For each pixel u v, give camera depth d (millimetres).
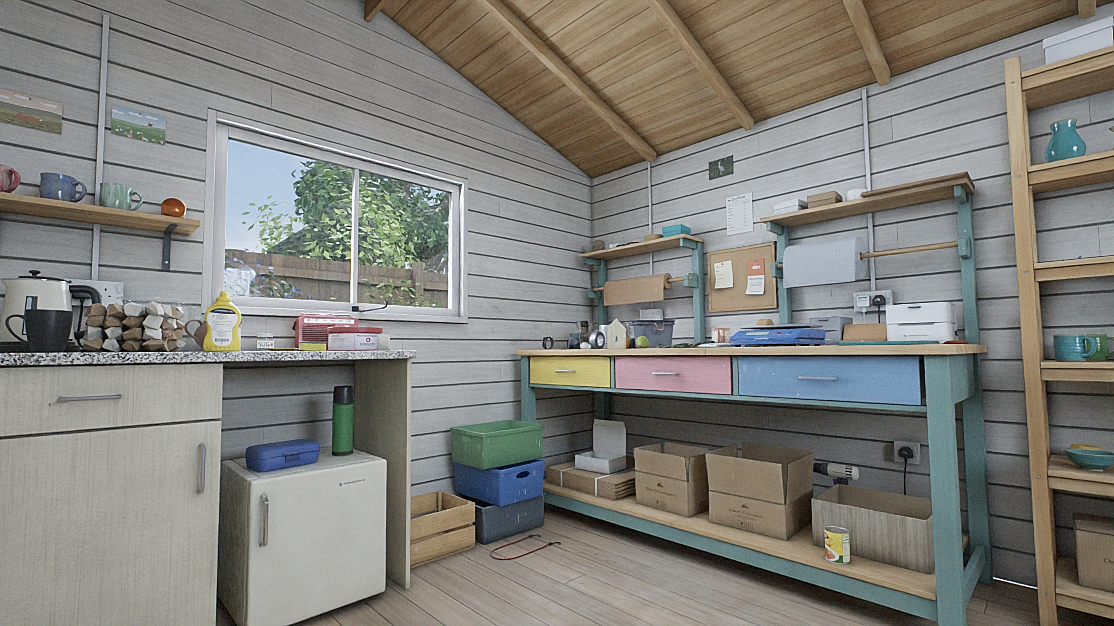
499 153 2965
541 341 3125
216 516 1478
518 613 1716
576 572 2029
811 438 2430
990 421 1966
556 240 3260
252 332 2029
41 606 1223
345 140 2331
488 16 2385
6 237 1571
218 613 1736
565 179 3347
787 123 2568
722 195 2807
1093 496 1760
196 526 1444
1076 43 1630
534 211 3138
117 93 1774
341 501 1735
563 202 3323
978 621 1636
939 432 1488
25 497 1214
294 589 1619
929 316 1840
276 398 2078
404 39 2568
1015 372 1916
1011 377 1923
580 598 1815
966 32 1985
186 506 1430
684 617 1679
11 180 1497
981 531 1907
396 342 2457
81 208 1546
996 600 1771
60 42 1678
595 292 3303
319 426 2190
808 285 2468
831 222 2399
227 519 1750
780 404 2541
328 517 1703
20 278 1418
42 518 1232
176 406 1425
